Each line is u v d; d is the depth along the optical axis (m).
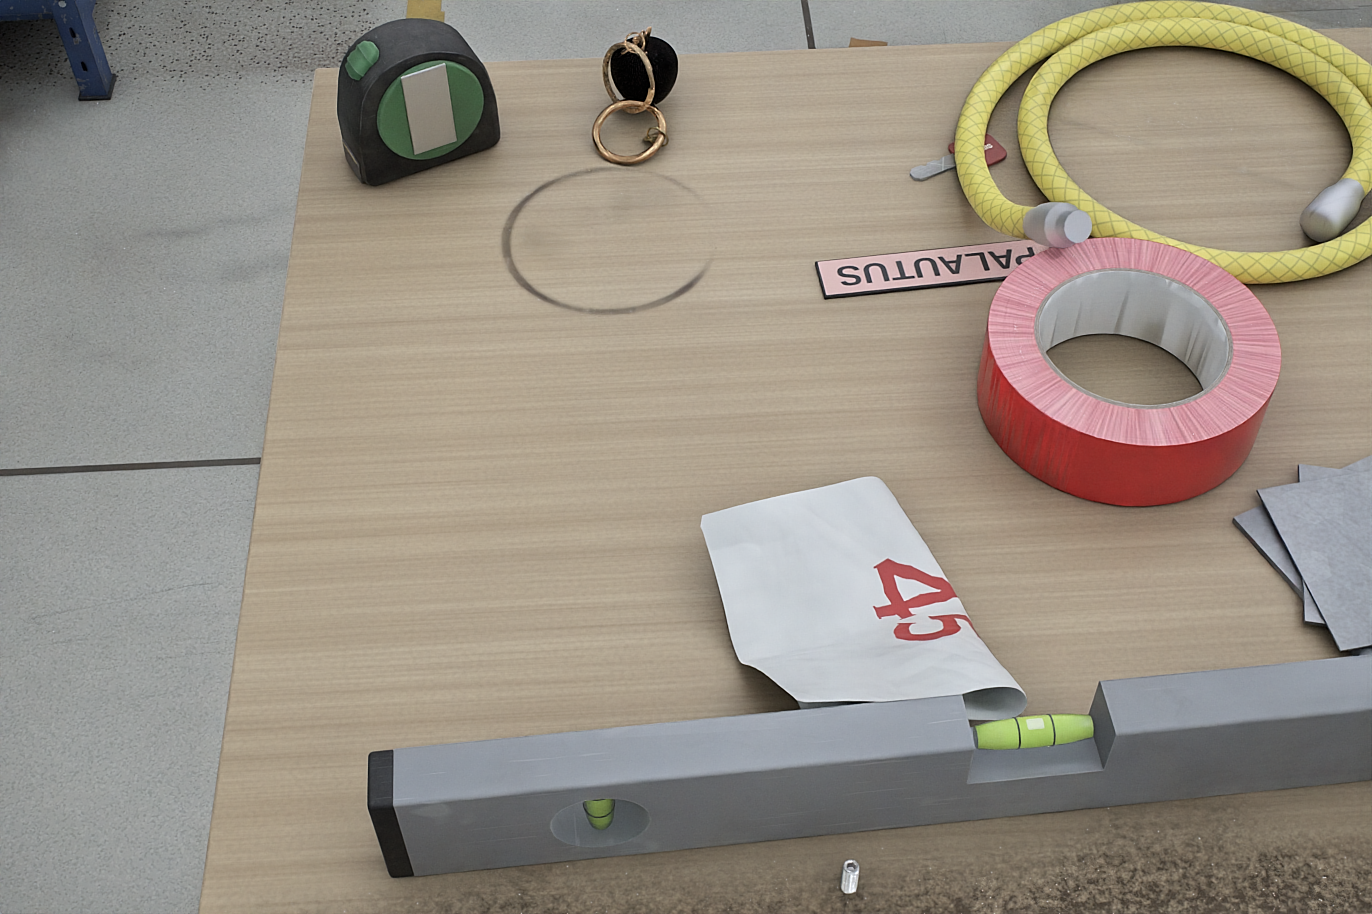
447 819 0.566
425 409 0.733
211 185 2.034
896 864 0.597
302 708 0.639
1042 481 0.704
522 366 0.749
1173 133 0.846
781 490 0.704
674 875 0.595
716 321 0.766
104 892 1.459
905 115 0.856
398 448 0.720
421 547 0.686
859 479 0.681
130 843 1.488
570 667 0.650
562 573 0.678
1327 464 0.711
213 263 1.949
